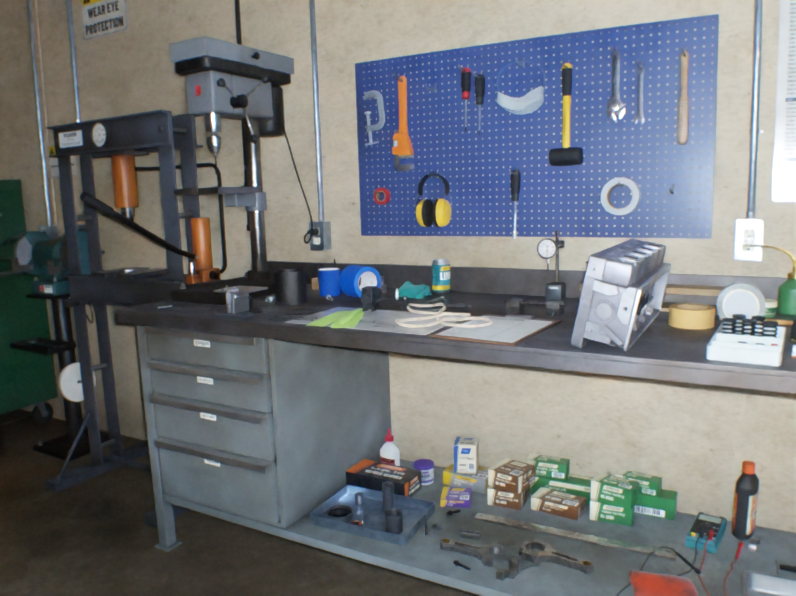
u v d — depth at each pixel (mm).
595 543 1904
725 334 1454
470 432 2480
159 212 3128
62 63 3321
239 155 2824
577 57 2047
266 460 2034
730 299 1629
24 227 3564
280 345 1988
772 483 1982
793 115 1800
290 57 2530
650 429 2144
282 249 2788
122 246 3303
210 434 2131
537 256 2242
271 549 2351
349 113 2519
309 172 2656
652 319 1727
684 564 1784
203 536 2453
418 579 2141
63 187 2851
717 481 2063
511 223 2244
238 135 2809
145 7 2966
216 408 2068
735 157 1894
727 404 2013
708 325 1633
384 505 2126
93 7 3138
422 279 2439
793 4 1755
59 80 3353
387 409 2583
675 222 1983
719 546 1865
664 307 1888
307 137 2633
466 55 2226
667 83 1952
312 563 2254
